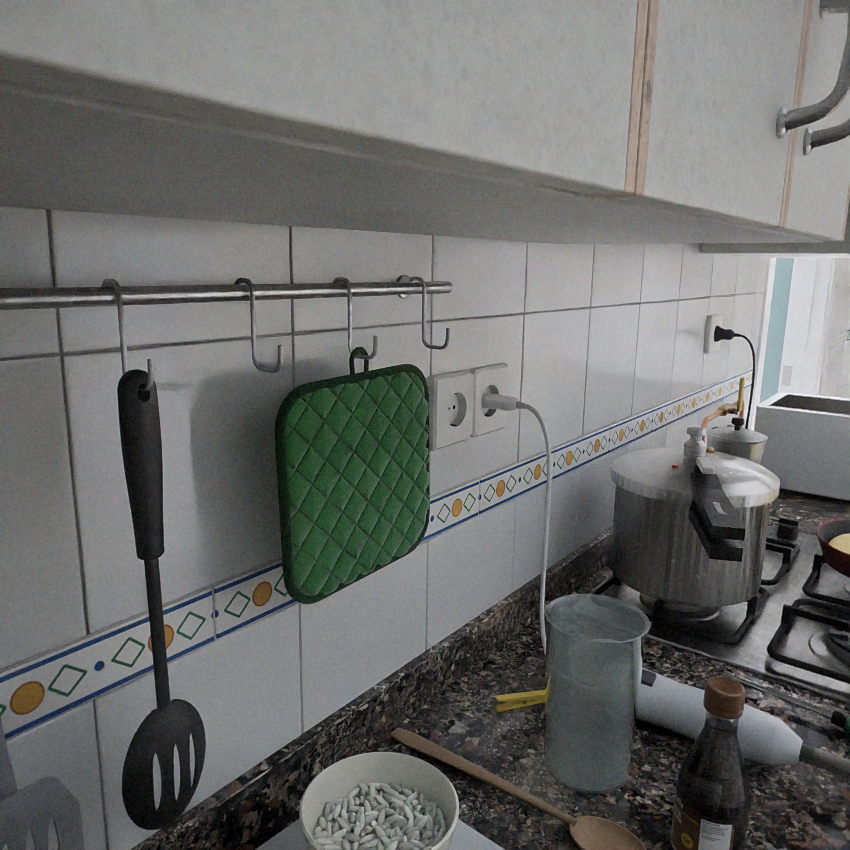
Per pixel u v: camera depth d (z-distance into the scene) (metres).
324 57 0.169
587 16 0.265
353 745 0.751
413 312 0.748
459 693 0.877
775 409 1.649
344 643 0.736
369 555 0.648
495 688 0.889
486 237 0.788
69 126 0.167
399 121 0.193
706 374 1.612
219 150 0.200
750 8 0.416
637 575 1.036
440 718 0.828
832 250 1.310
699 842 0.605
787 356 2.842
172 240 0.517
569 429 1.087
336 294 0.598
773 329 3.173
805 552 1.314
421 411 0.681
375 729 0.778
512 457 0.959
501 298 0.881
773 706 0.859
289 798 0.684
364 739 0.765
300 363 0.632
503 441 0.934
